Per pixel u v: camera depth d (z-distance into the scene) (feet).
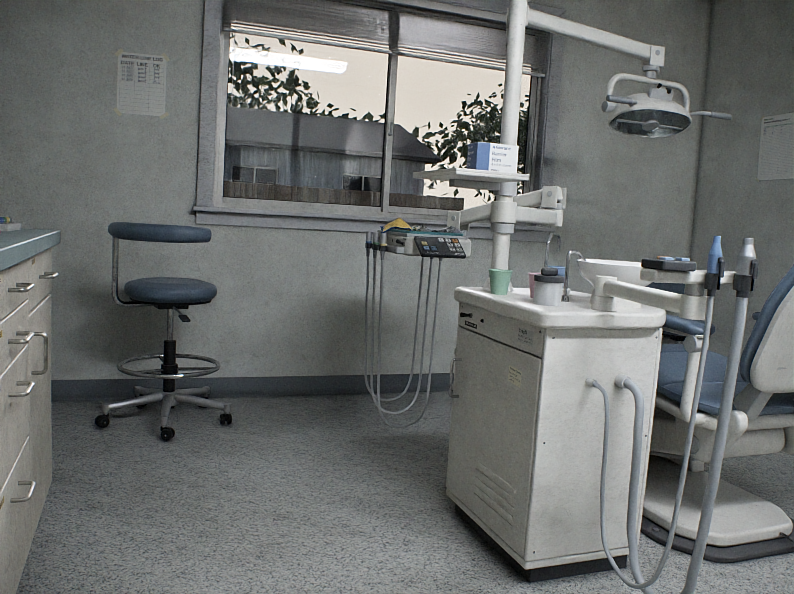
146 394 10.389
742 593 6.078
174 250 11.023
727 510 7.422
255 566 6.112
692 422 4.723
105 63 10.344
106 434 9.310
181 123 10.828
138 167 10.688
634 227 14.002
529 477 5.963
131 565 5.960
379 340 9.170
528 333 6.041
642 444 6.273
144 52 10.514
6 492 4.459
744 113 13.235
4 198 10.091
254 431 9.889
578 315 5.772
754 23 13.000
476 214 9.300
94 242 10.598
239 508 7.295
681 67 13.948
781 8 12.412
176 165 10.878
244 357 11.611
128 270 10.819
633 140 13.749
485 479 6.695
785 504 8.230
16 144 10.060
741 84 13.306
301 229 11.685
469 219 9.386
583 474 6.084
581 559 6.195
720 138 13.810
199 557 6.197
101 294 10.723
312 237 11.766
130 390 11.032
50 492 7.321
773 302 6.028
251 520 7.030
